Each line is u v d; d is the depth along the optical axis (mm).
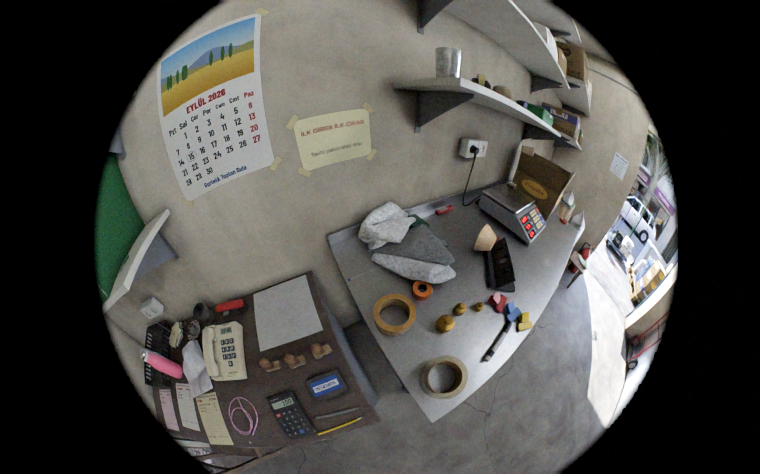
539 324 1072
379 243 581
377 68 324
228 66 140
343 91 338
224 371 303
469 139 614
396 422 692
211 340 339
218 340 363
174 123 131
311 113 341
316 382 361
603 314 878
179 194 239
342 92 339
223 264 439
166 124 113
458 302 466
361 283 521
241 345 397
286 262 590
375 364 1000
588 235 1212
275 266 572
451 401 269
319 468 365
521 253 597
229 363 325
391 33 250
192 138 193
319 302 572
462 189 847
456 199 850
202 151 232
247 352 397
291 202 470
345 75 308
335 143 428
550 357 822
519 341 352
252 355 394
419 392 295
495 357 334
